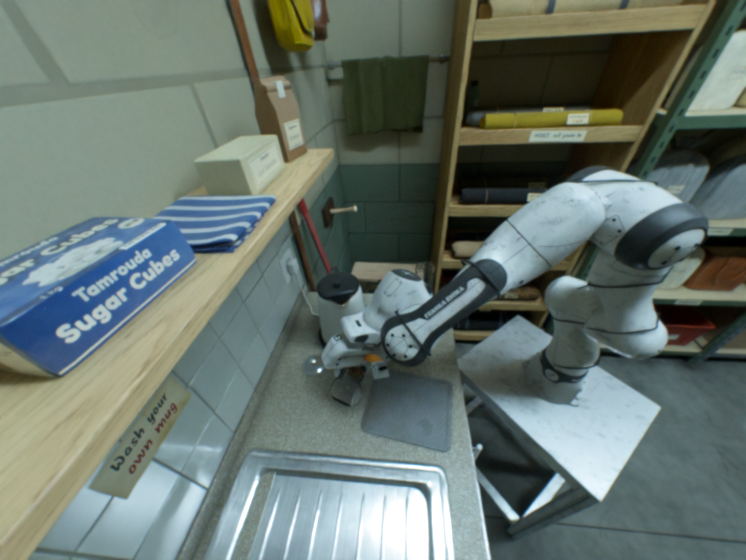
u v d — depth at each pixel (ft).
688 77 2.787
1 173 0.841
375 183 5.232
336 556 1.587
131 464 1.227
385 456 1.964
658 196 1.231
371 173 5.113
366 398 2.307
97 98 1.097
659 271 1.574
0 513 0.440
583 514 3.865
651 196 1.240
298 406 2.278
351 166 5.063
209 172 1.354
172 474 1.453
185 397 1.526
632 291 1.709
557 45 3.747
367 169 5.071
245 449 2.039
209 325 1.710
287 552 1.609
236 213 1.230
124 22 1.194
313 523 1.701
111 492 1.145
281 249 2.678
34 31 0.911
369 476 1.868
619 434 2.465
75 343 0.645
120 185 1.192
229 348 1.908
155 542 1.362
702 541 3.606
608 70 3.764
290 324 2.892
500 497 3.698
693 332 5.167
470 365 3.077
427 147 4.735
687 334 5.237
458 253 4.688
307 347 2.748
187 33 1.535
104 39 1.118
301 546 1.626
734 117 2.910
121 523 1.191
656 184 1.292
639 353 1.870
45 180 0.944
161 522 1.394
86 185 1.065
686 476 4.153
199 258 1.008
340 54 4.010
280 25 2.160
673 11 2.574
